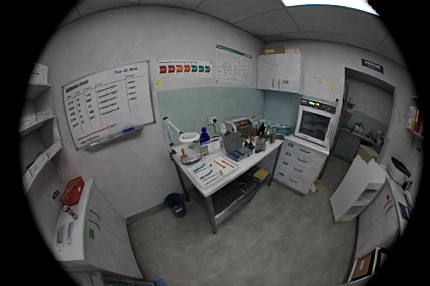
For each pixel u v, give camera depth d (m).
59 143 0.269
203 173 0.803
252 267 0.665
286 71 1.265
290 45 1.214
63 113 0.281
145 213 1.150
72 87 0.285
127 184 0.919
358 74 1.042
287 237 0.910
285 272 0.521
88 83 0.399
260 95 1.912
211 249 0.889
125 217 0.945
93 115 0.529
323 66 0.989
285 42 1.246
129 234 0.849
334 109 0.862
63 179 0.324
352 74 1.259
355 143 1.652
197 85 1.118
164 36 0.668
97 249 0.206
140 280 0.340
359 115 1.620
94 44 0.270
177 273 0.579
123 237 0.635
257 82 1.706
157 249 0.791
